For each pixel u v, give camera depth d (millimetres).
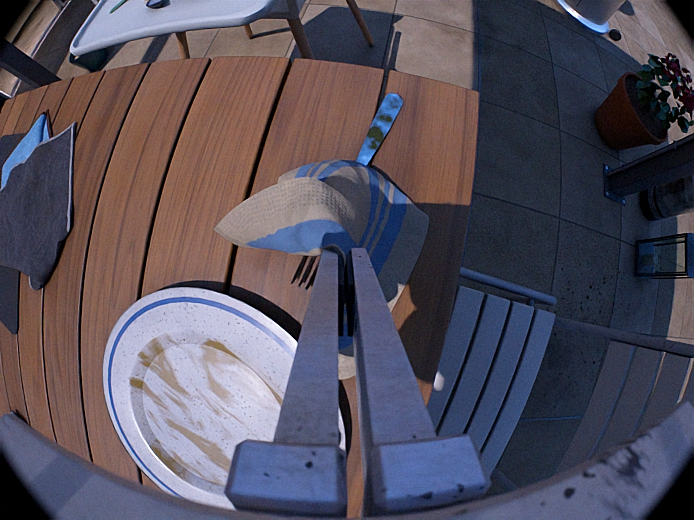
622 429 285
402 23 1082
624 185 886
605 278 971
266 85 273
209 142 270
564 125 1027
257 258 259
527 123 1031
